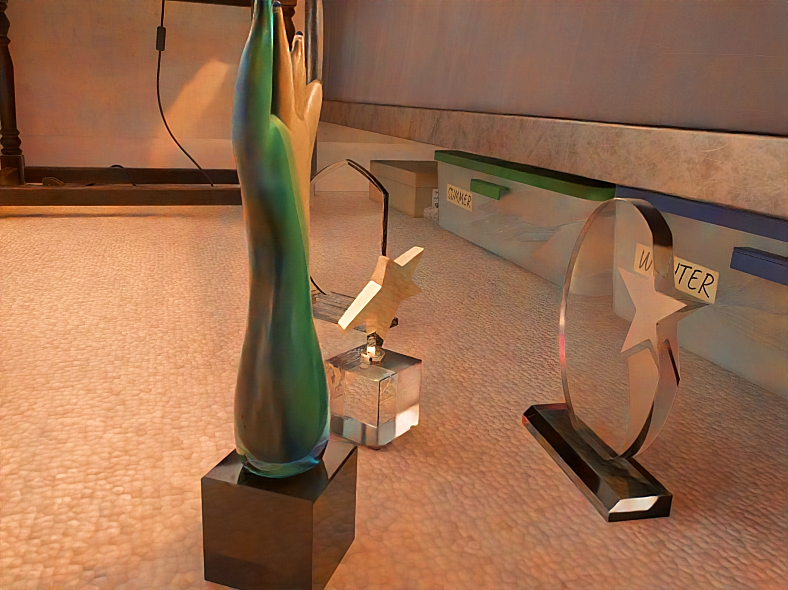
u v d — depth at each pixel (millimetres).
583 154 632
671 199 778
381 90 1237
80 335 767
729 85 480
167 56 1817
